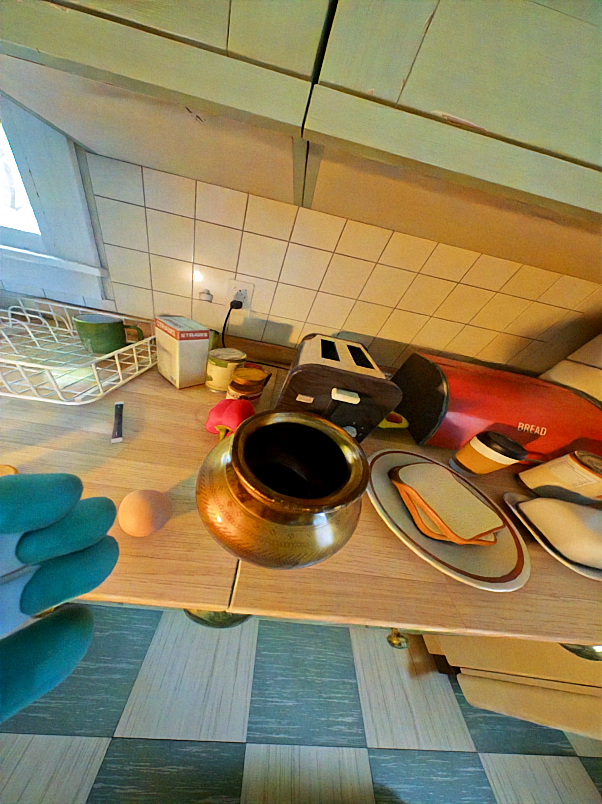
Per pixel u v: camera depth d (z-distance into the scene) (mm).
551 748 567
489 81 168
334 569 208
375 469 328
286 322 617
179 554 194
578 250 364
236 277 546
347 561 217
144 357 507
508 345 626
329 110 181
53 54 171
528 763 540
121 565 180
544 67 163
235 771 460
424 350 651
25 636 55
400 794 474
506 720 593
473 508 276
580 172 196
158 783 435
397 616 186
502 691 503
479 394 422
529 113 177
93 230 502
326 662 621
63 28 163
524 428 409
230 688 551
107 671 537
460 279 522
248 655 604
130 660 558
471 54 161
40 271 555
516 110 176
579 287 519
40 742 447
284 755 487
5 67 234
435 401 425
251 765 470
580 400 467
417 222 398
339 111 181
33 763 429
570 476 327
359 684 598
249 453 284
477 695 540
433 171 207
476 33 155
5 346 417
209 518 161
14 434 270
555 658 448
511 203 274
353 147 199
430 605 198
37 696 50
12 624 54
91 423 311
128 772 439
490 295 541
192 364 417
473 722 579
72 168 423
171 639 602
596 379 518
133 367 456
